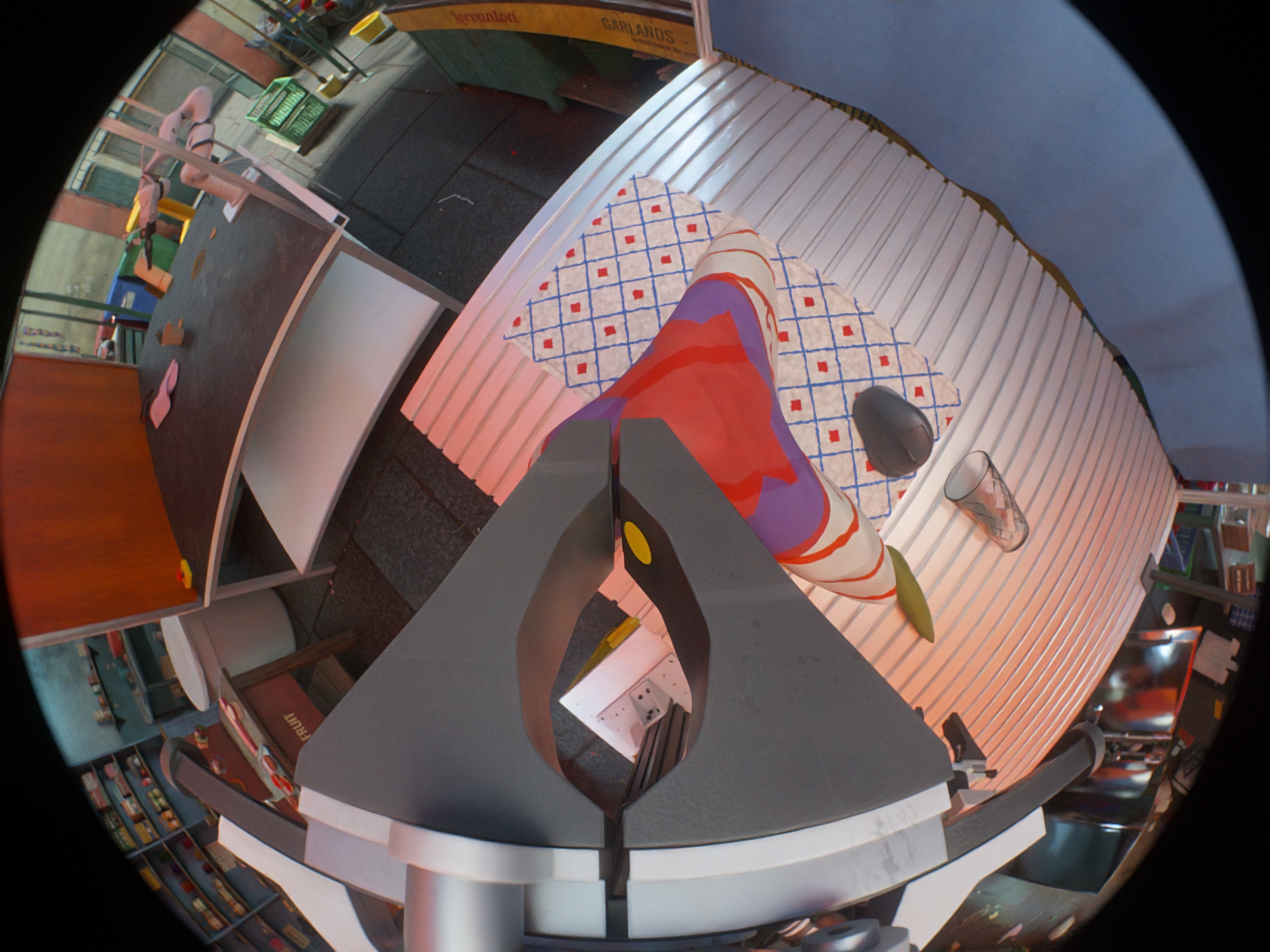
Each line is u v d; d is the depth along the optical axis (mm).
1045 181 299
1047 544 436
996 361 454
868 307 503
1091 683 393
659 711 772
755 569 62
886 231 492
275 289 750
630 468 80
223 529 864
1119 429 399
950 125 355
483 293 593
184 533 882
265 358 750
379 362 1245
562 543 69
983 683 455
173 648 1039
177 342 881
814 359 505
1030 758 418
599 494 76
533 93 1277
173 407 906
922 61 288
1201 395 200
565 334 565
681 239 534
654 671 827
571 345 563
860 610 501
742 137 524
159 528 858
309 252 724
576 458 82
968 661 468
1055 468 433
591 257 557
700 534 68
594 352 558
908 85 352
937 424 474
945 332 471
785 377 513
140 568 684
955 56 235
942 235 473
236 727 816
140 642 1653
